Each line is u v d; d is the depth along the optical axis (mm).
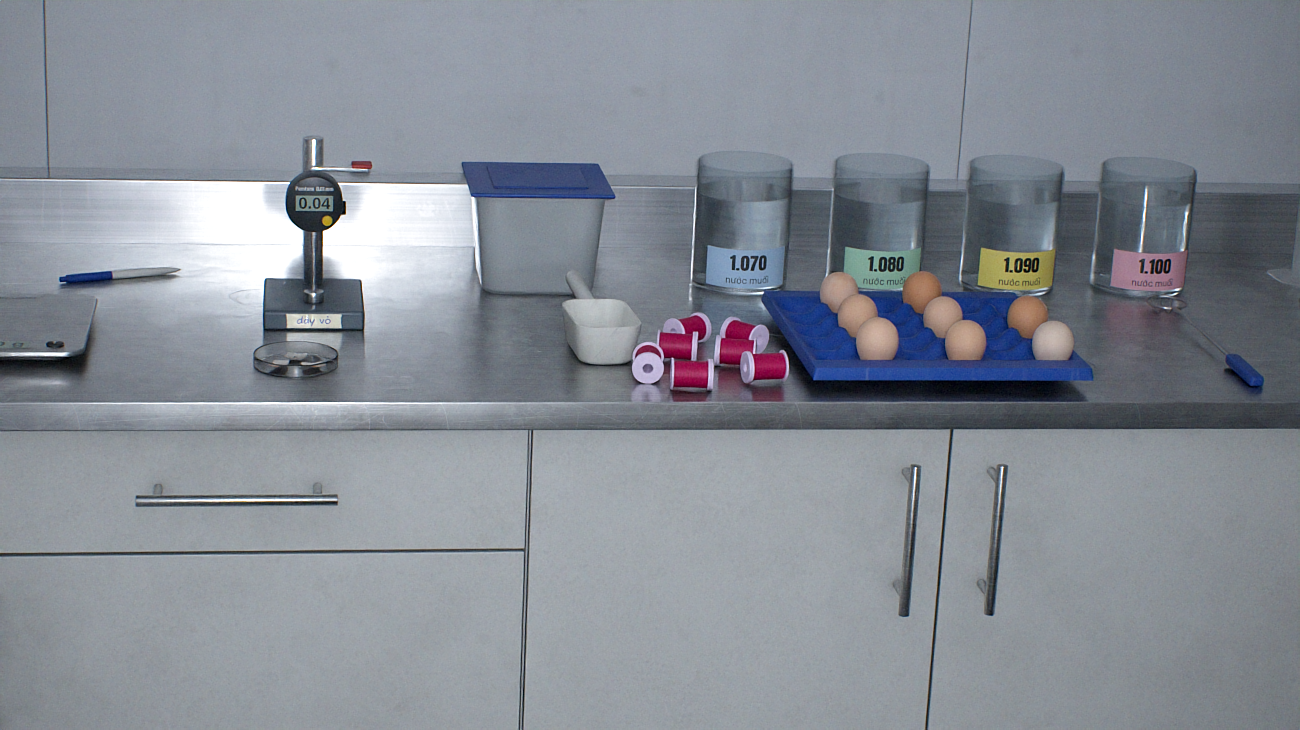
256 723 2600
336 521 2546
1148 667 2725
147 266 2922
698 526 2602
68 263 2919
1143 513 2669
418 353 2636
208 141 3060
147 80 3028
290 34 3035
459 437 2537
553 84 3098
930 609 2668
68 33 2998
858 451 2602
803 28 3121
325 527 2546
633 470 2574
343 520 2546
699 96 3129
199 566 2540
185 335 2661
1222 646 2730
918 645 2679
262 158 3076
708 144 3149
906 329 2734
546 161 3126
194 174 3036
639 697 2652
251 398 2465
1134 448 2645
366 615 2581
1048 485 2644
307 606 2569
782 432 2584
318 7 3030
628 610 2620
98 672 2559
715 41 3111
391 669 2603
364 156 3093
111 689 2566
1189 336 2834
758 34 3115
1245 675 2745
